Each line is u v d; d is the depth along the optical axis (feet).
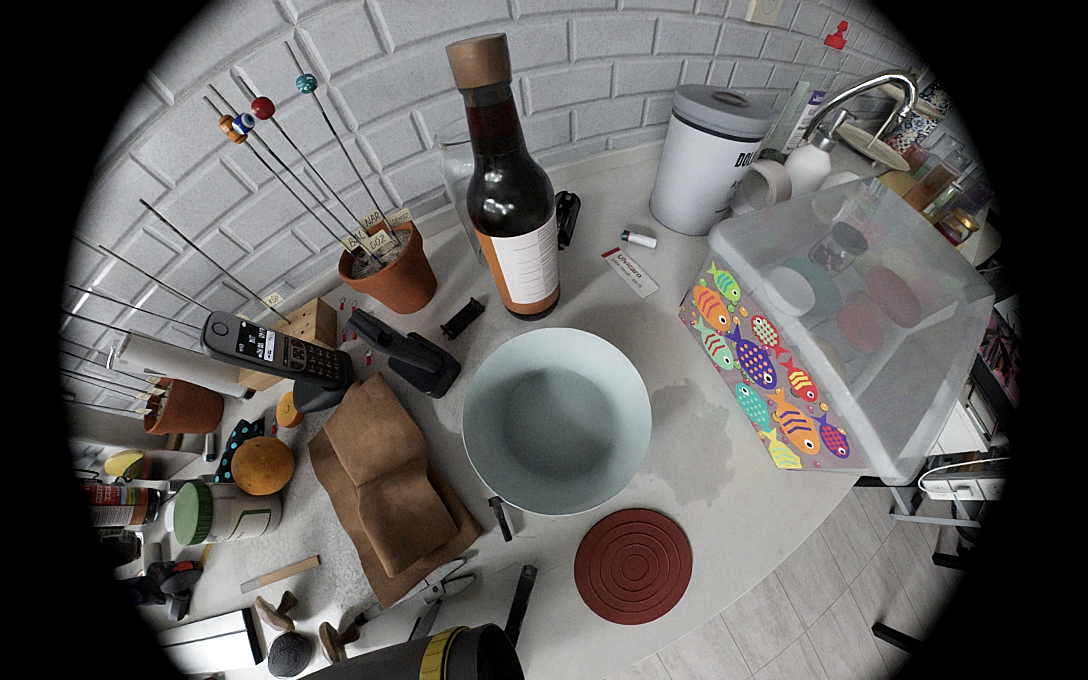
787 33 0.824
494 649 0.487
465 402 0.690
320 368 0.771
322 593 0.610
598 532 0.659
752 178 1.281
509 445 0.783
